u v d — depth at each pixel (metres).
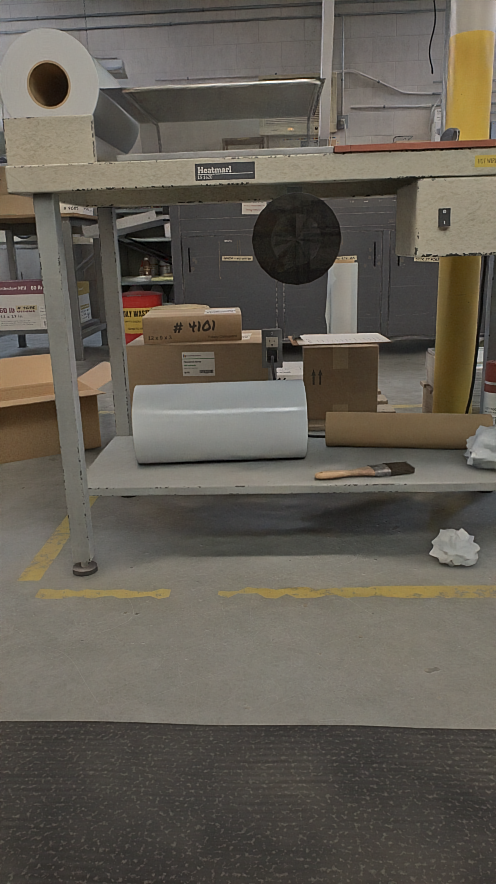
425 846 0.791
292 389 1.567
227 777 0.904
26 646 1.230
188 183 1.241
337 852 0.787
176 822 0.836
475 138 1.781
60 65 1.254
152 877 0.764
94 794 0.883
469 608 1.307
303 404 1.545
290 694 1.075
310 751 0.945
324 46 1.484
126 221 4.110
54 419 2.353
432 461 1.581
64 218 4.166
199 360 2.113
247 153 1.227
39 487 2.059
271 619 1.292
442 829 0.813
